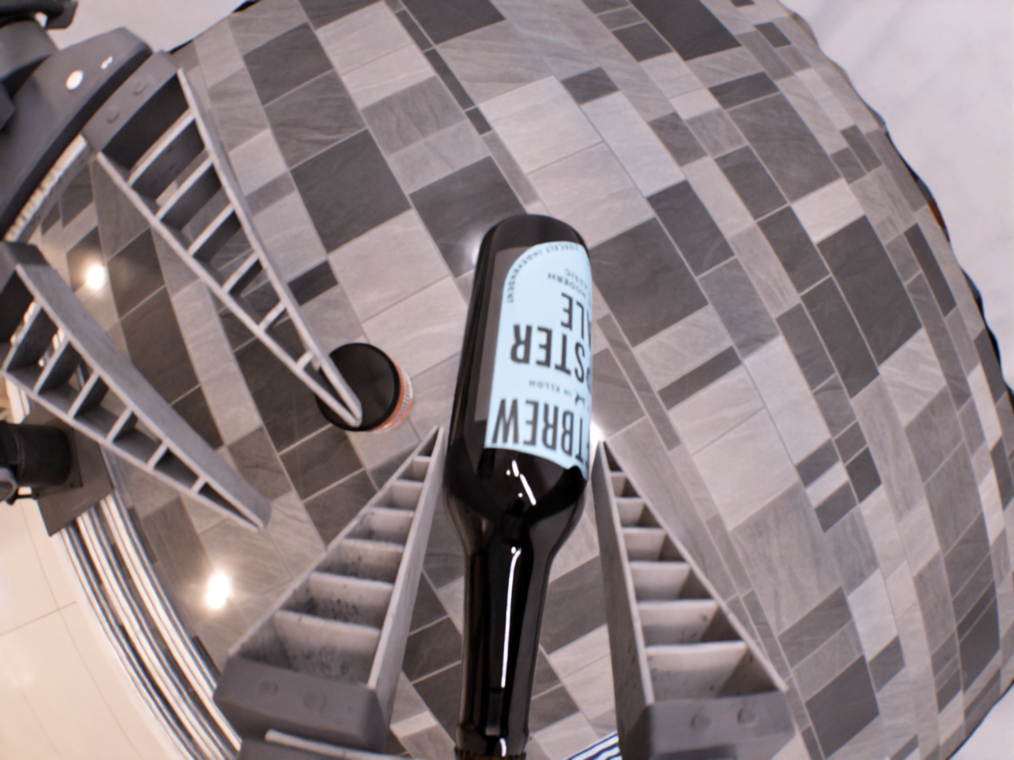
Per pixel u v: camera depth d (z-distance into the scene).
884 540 0.451
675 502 0.451
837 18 0.461
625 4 0.515
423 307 0.465
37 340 0.115
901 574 0.447
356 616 0.126
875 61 0.453
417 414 0.454
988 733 0.382
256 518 0.137
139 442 0.133
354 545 0.133
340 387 0.140
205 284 0.462
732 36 0.515
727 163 0.491
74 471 0.405
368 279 0.466
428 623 0.433
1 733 0.974
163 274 0.462
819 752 0.420
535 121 0.489
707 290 0.474
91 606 0.400
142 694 0.393
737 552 0.447
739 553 0.447
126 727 1.060
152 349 0.453
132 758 1.044
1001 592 0.444
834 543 0.450
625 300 0.470
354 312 0.463
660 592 0.137
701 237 0.480
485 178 0.480
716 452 0.457
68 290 0.125
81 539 0.427
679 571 0.133
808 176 0.494
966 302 0.487
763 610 0.441
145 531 0.432
